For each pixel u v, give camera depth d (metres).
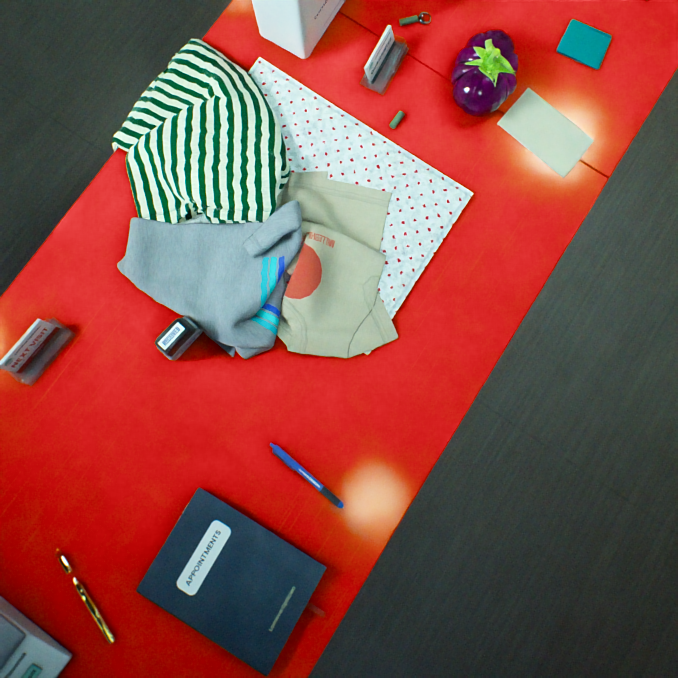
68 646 1.065
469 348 1.168
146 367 1.150
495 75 1.187
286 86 1.250
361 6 1.290
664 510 1.980
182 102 1.223
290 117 1.239
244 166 1.168
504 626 1.910
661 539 1.964
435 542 1.948
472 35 1.283
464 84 1.197
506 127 1.246
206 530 1.083
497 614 1.915
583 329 2.077
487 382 2.039
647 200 2.162
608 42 1.280
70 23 2.238
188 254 1.172
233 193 1.156
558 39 1.285
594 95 1.265
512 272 1.195
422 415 1.144
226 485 1.115
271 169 1.163
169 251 1.182
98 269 1.180
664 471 2.001
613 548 1.956
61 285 1.174
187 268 1.169
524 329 2.073
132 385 1.143
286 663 1.066
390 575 1.928
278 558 1.077
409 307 1.179
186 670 1.062
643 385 2.048
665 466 2.004
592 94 1.265
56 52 2.217
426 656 1.890
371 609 1.910
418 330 1.172
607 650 1.904
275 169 1.164
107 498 1.108
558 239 1.209
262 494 1.114
